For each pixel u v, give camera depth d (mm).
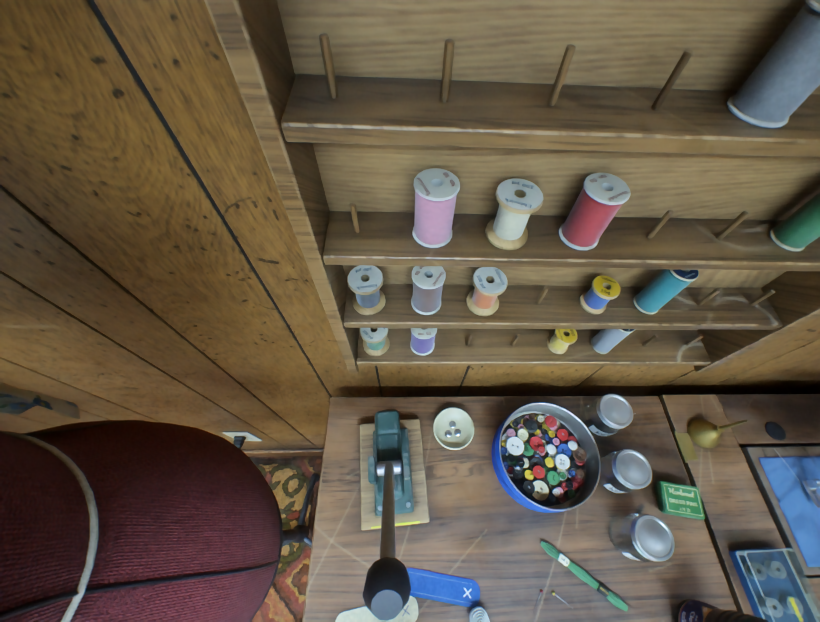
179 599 285
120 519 263
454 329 435
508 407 613
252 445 1134
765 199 265
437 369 591
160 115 219
